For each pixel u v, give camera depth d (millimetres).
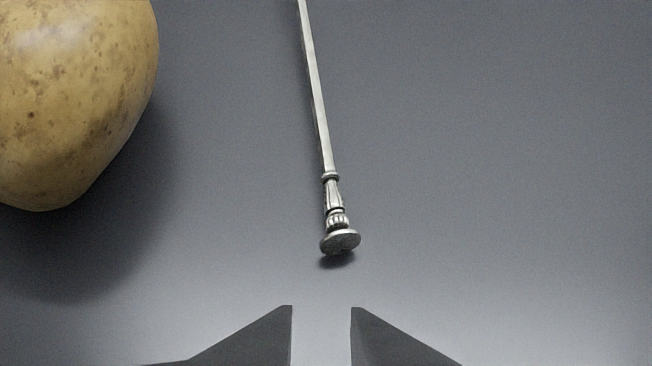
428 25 238
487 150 215
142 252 191
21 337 176
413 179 208
